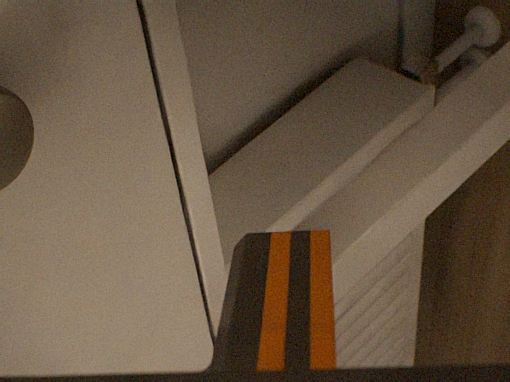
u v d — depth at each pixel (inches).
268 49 35.81
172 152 13.91
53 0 10.73
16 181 11.78
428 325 60.62
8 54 10.66
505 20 40.14
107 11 11.41
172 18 12.29
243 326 4.40
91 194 12.94
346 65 38.15
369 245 20.04
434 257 55.22
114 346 15.28
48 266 13.07
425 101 36.85
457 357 60.65
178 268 15.45
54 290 13.43
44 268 13.03
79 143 12.25
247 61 35.25
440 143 21.00
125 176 13.26
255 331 4.35
